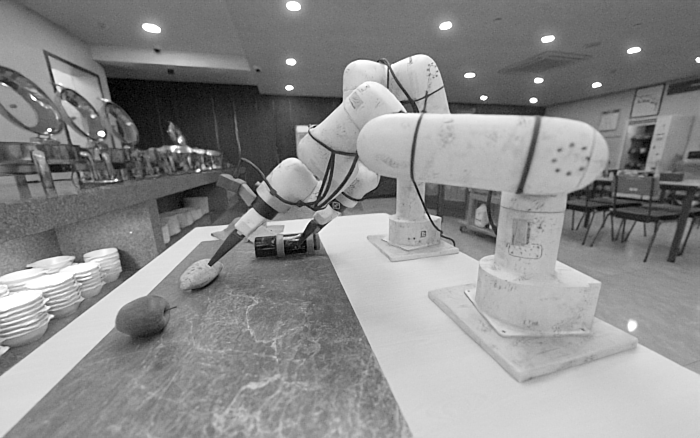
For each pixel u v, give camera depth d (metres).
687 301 1.816
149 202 1.491
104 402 0.286
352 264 0.652
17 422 0.266
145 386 0.306
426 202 4.665
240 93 5.906
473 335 0.372
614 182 2.685
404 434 0.247
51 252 1.352
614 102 6.485
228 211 3.385
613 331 0.366
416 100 0.546
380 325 0.411
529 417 0.262
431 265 0.637
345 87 0.564
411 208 0.714
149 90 5.458
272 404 0.280
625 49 3.849
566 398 0.282
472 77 5.065
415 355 0.347
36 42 2.925
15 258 1.174
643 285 2.048
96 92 3.881
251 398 0.288
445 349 0.357
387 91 0.412
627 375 0.310
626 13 2.867
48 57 3.049
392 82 0.567
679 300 1.830
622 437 0.242
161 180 1.654
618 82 5.602
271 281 0.566
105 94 4.008
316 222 0.637
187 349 0.365
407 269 0.617
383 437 0.245
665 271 2.285
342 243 0.817
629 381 0.301
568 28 3.182
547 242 0.350
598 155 0.241
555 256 0.362
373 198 6.770
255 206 0.519
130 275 1.456
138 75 5.150
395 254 0.675
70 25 3.254
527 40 3.491
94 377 0.320
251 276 0.593
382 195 6.818
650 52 3.980
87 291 1.202
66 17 3.075
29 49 2.836
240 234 0.500
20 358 0.845
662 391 0.288
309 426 0.256
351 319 0.426
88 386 0.307
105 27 3.252
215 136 5.967
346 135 0.433
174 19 3.160
